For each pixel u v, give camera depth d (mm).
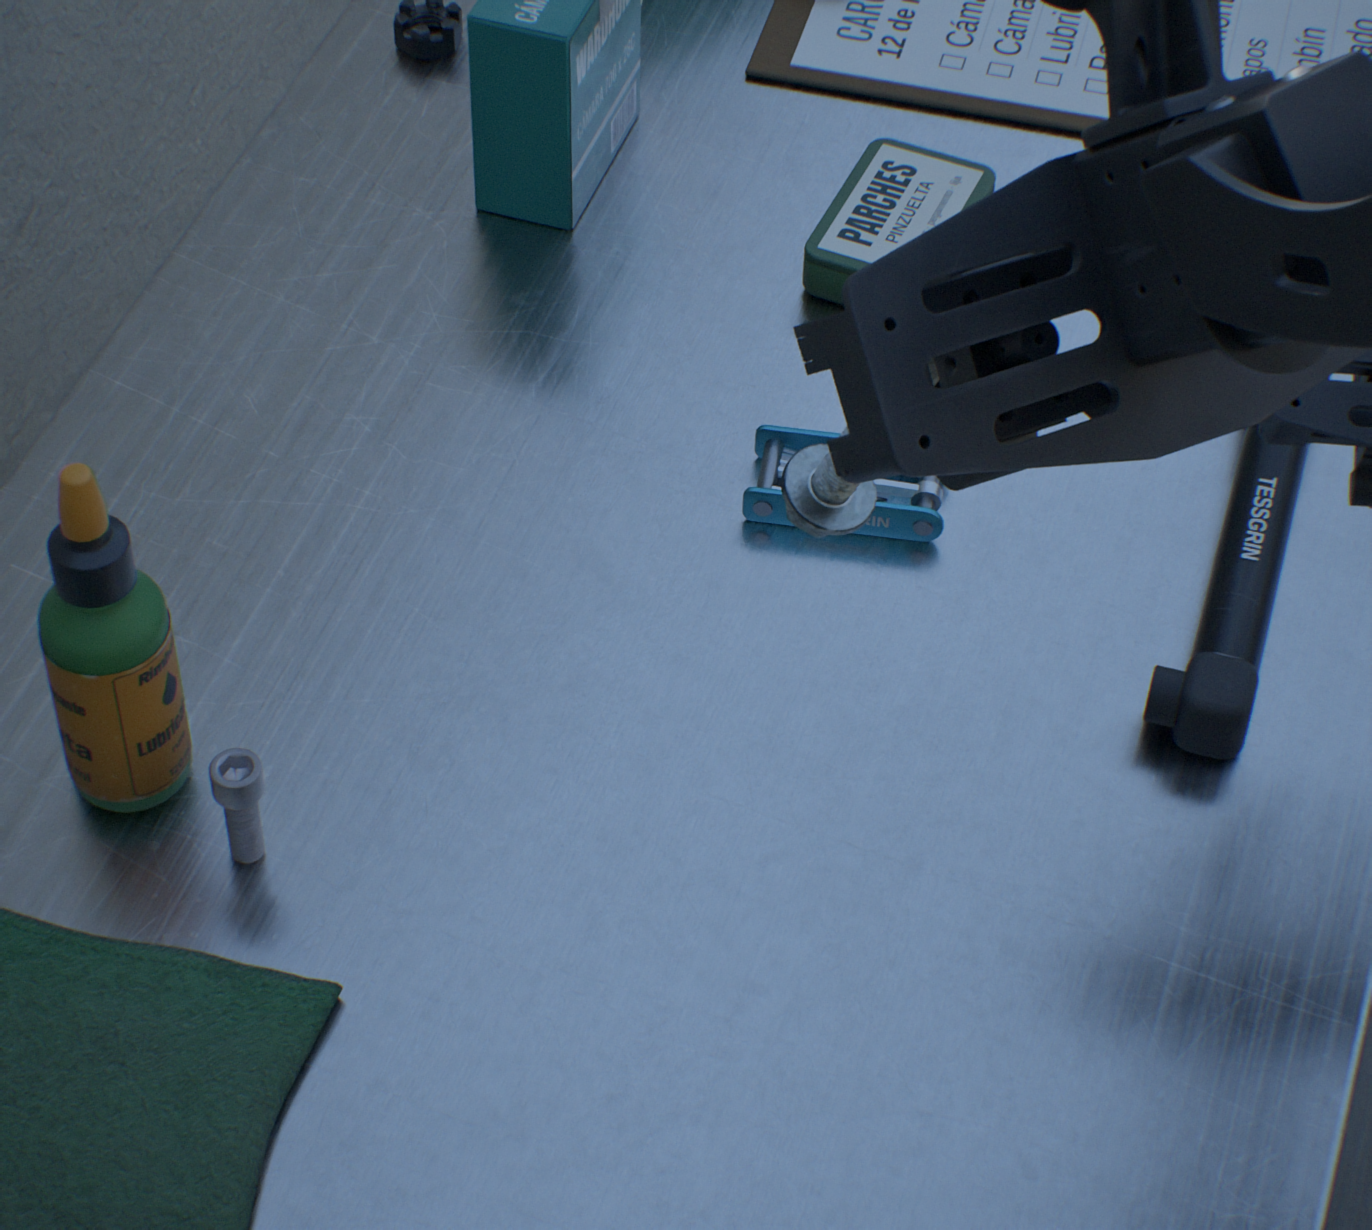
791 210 1245
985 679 1060
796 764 1031
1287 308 531
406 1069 940
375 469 1132
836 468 593
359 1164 916
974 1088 938
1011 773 1029
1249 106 537
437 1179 912
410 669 1060
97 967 956
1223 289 544
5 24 1673
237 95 2019
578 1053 945
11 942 962
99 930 977
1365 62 543
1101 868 1000
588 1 1178
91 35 1781
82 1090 924
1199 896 992
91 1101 921
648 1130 925
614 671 1061
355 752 1033
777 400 1162
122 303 1922
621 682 1057
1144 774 1030
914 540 1108
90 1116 917
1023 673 1062
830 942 977
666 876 996
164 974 955
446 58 1317
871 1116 930
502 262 1219
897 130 1284
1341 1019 958
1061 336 1190
